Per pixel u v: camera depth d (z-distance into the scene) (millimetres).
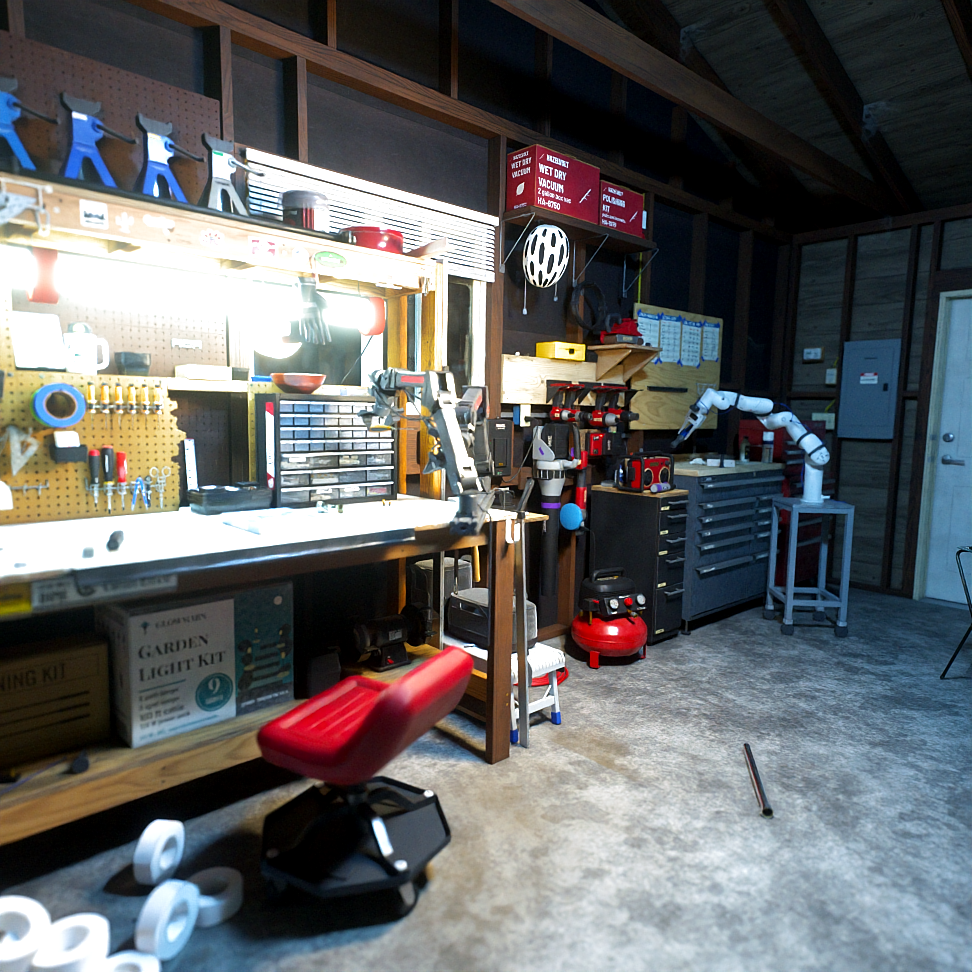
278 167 2637
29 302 2156
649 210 4200
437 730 2804
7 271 1904
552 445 3576
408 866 1804
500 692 2534
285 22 2706
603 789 2392
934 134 4343
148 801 2281
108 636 2095
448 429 2140
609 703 3095
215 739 2086
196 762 2056
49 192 1871
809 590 4380
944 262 4804
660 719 2945
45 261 1943
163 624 2032
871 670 3573
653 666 3557
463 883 1909
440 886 1896
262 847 1845
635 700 3133
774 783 2458
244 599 2199
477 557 2718
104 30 2311
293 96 2692
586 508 4202
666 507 3778
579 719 2928
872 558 5240
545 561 3679
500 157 3374
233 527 2095
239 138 2627
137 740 2014
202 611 2109
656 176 4356
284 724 1822
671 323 4438
